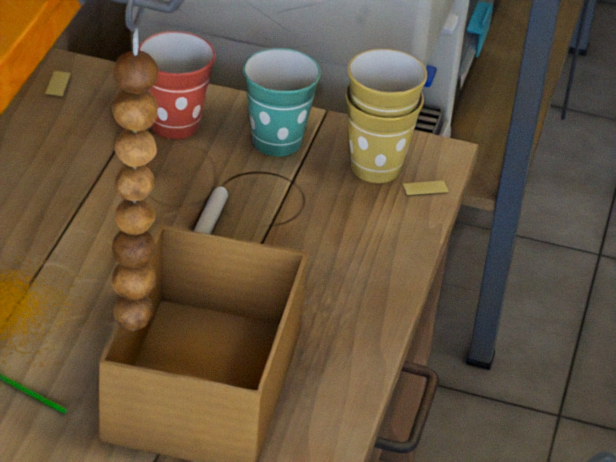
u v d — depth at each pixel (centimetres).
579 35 232.2
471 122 267.1
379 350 147.8
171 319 148.1
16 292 150.1
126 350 139.6
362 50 180.2
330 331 149.1
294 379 144.4
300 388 143.6
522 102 240.6
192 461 136.6
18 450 136.2
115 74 118.1
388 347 148.1
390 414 160.1
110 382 133.2
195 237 144.7
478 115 268.6
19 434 137.5
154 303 147.1
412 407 192.5
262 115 164.1
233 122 171.2
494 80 276.2
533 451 259.4
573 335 279.6
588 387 270.7
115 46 209.8
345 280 154.4
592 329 281.0
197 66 168.4
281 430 139.8
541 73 237.0
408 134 162.2
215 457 135.9
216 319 148.5
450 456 257.4
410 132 162.3
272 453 137.9
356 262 156.3
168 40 167.6
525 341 277.7
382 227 160.4
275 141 166.0
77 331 146.9
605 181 311.4
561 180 310.7
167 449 136.5
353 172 166.4
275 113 163.3
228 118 171.6
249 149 168.0
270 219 160.1
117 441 137.1
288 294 146.4
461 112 268.9
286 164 166.6
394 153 162.9
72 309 149.0
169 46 168.0
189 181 163.6
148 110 119.9
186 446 135.8
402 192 164.6
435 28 182.0
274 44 182.8
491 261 258.9
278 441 138.9
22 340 145.5
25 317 147.8
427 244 159.0
